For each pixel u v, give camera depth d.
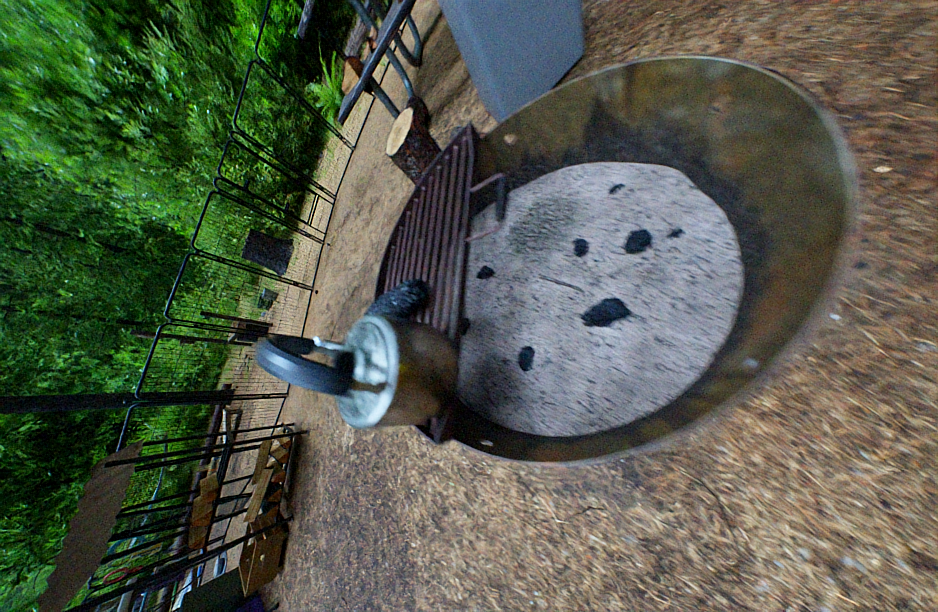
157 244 7.858
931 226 0.324
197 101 3.764
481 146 0.549
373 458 1.105
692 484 0.420
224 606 1.590
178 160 4.155
